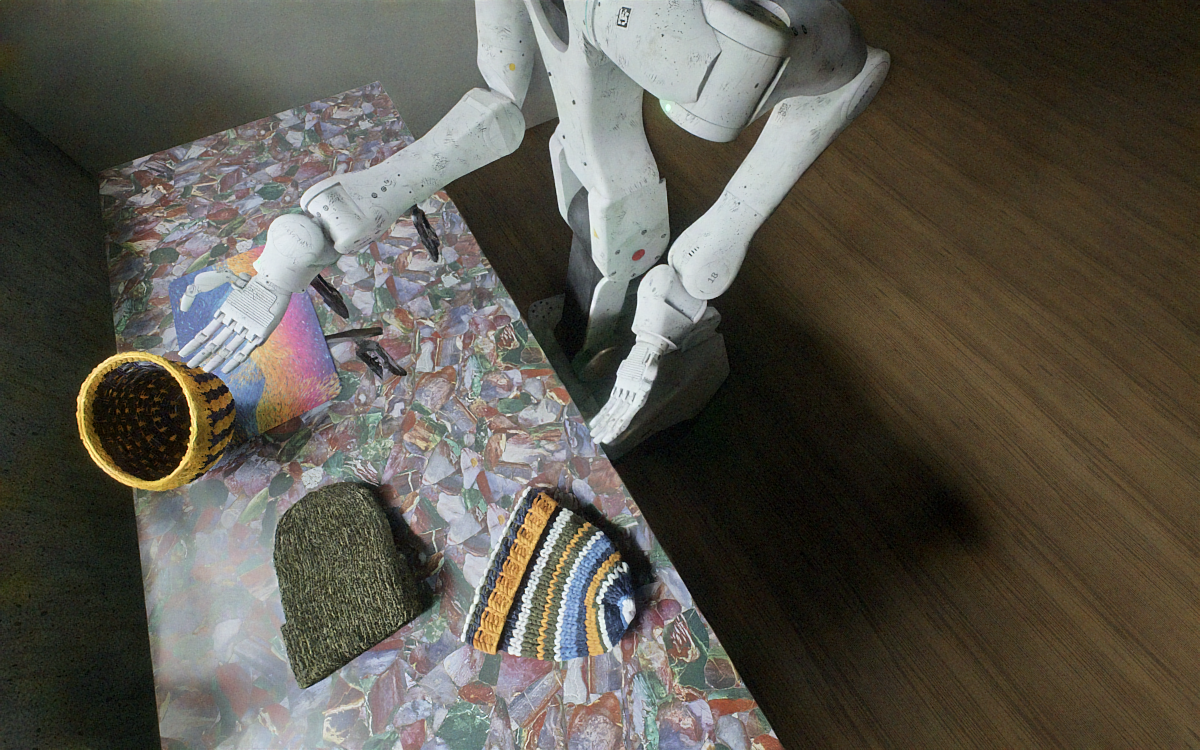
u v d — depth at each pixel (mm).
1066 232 2103
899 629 1378
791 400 1724
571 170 841
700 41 401
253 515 761
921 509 1539
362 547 716
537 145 2395
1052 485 1574
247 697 647
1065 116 2486
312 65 1731
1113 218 2142
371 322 936
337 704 643
